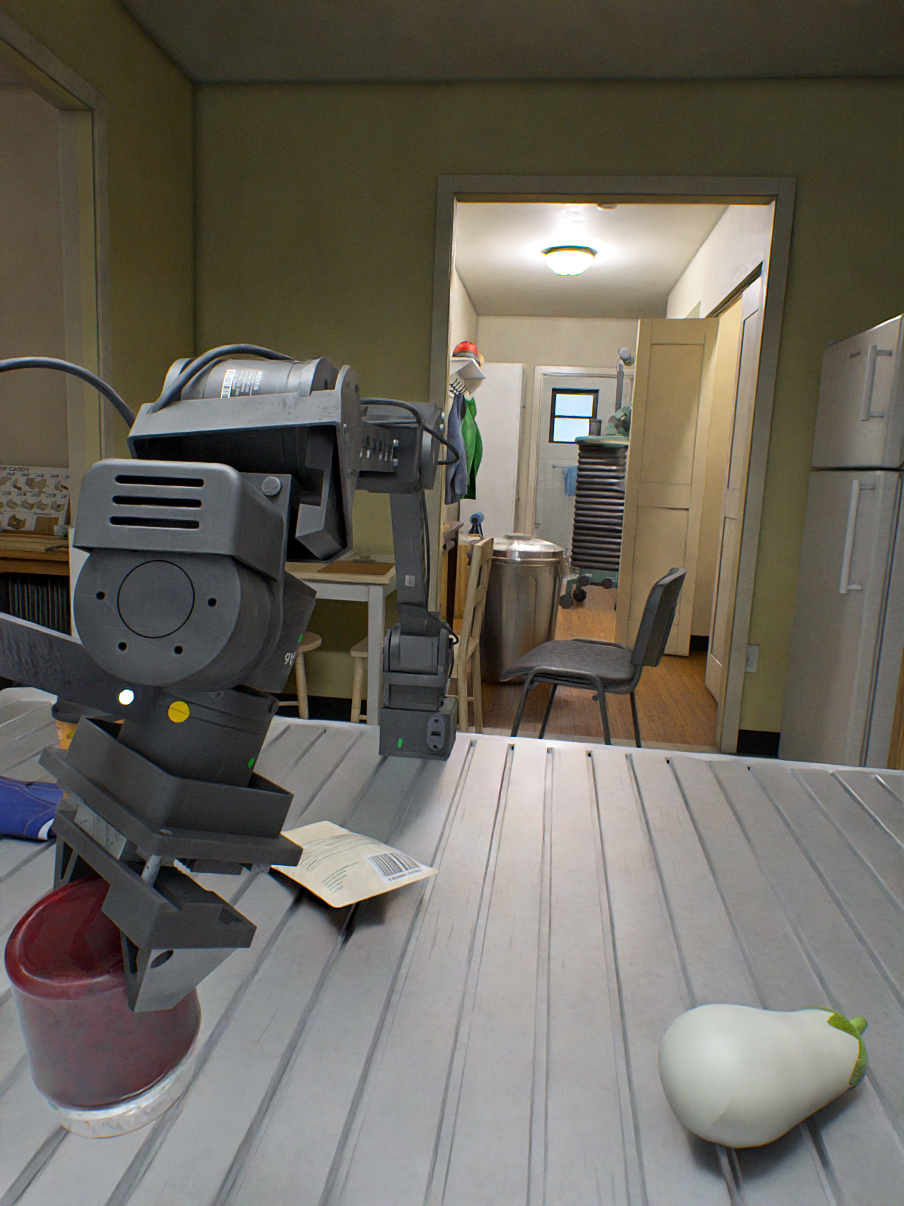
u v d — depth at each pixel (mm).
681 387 4764
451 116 3059
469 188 3077
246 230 3214
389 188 3125
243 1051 544
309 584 2719
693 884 794
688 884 793
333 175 3142
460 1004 602
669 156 2990
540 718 3633
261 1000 596
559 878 793
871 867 846
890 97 2875
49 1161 453
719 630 4057
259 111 3139
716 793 1025
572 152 3027
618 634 5079
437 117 3065
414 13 2590
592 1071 540
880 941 709
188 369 331
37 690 1986
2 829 817
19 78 2291
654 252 5249
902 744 2314
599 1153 475
